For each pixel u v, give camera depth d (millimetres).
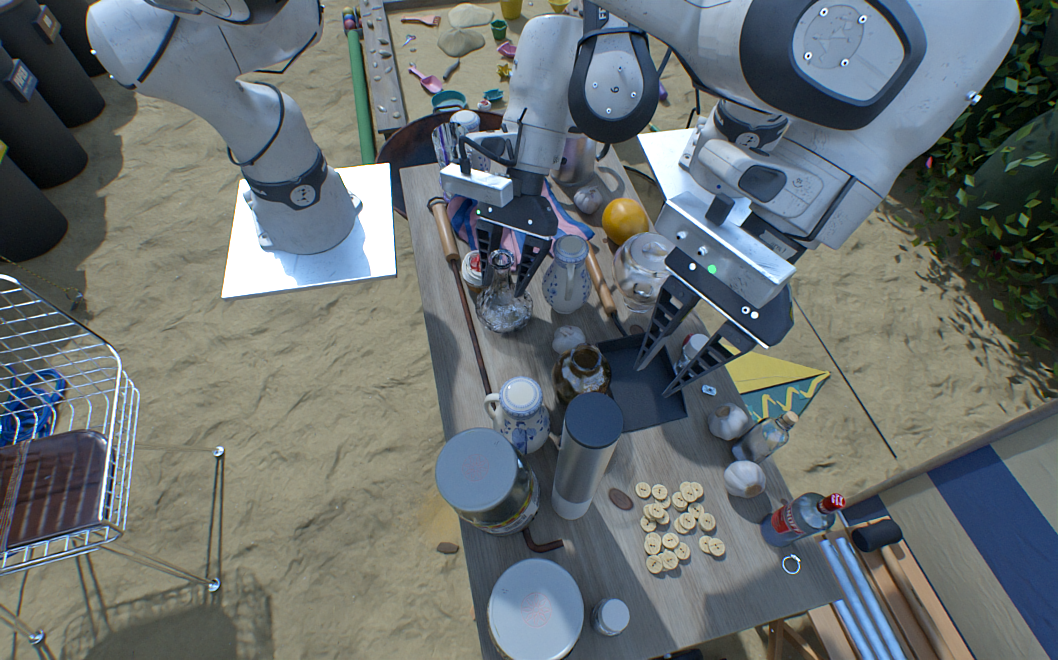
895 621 1141
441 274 858
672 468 687
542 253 713
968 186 2012
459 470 518
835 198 359
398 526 1625
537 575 469
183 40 564
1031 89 1762
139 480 1692
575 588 463
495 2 3040
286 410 1831
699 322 812
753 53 319
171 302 2076
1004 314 2089
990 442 1037
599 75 540
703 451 700
